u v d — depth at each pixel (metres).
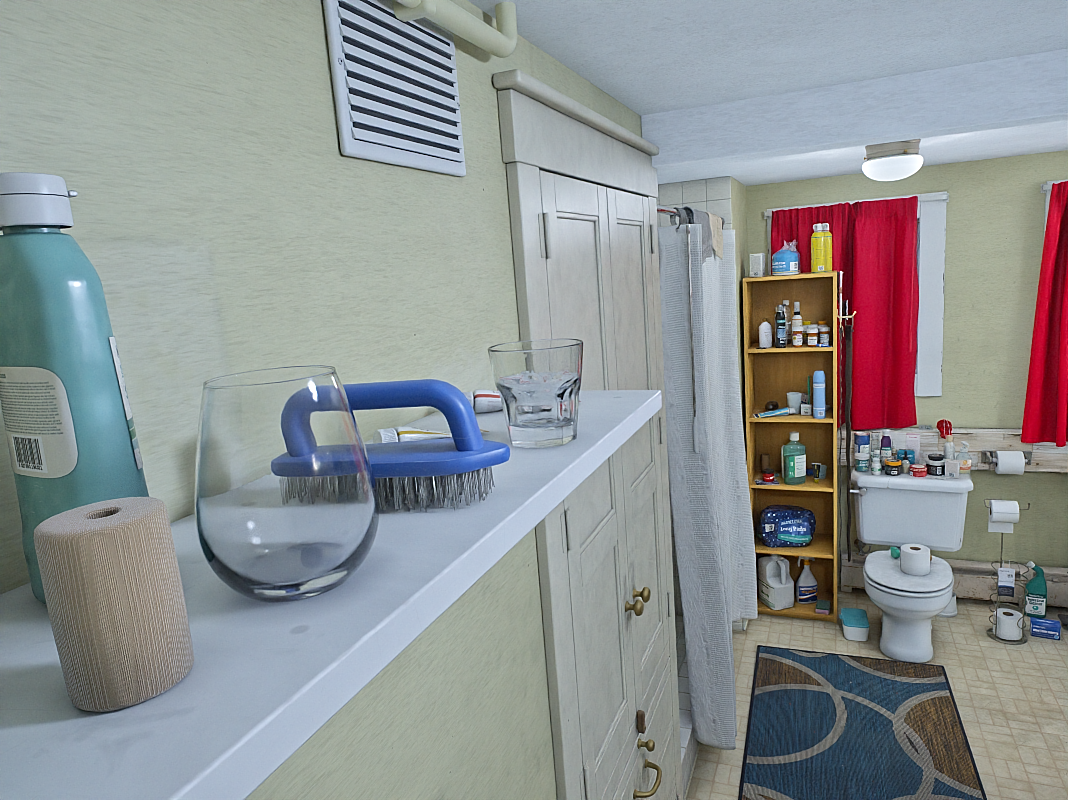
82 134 0.437
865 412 3.596
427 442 0.508
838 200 3.569
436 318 0.825
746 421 3.528
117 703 0.269
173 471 0.497
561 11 0.960
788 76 1.421
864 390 3.576
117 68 0.458
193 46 0.513
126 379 0.464
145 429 0.477
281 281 0.594
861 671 3.122
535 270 1.047
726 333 3.233
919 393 3.582
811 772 2.545
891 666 3.142
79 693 0.268
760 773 2.560
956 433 3.483
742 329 3.569
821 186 3.586
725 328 3.230
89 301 0.345
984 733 2.691
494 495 0.496
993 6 1.082
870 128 1.520
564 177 1.161
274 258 0.587
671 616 1.873
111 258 0.454
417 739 0.787
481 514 0.459
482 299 0.933
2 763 0.245
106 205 0.451
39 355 0.335
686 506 2.477
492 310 0.960
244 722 0.258
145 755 0.243
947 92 1.456
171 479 0.495
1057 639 3.261
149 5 0.480
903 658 3.183
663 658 1.827
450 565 0.384
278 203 0.591
